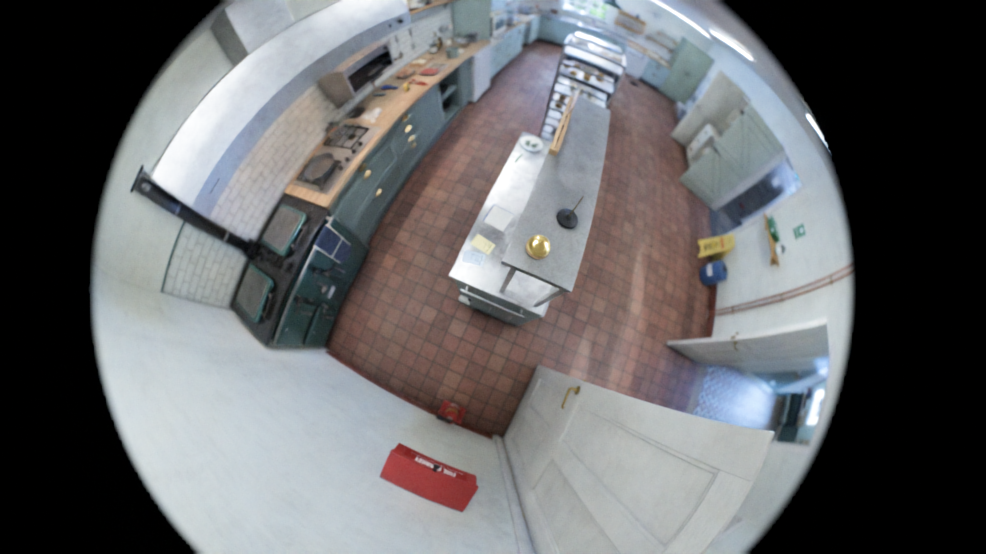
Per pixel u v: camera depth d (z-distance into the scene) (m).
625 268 2.239
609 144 2.646
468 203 2.417
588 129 0.958
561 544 0.468
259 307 1.242
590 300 2.173
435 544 0.492
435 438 1.437
